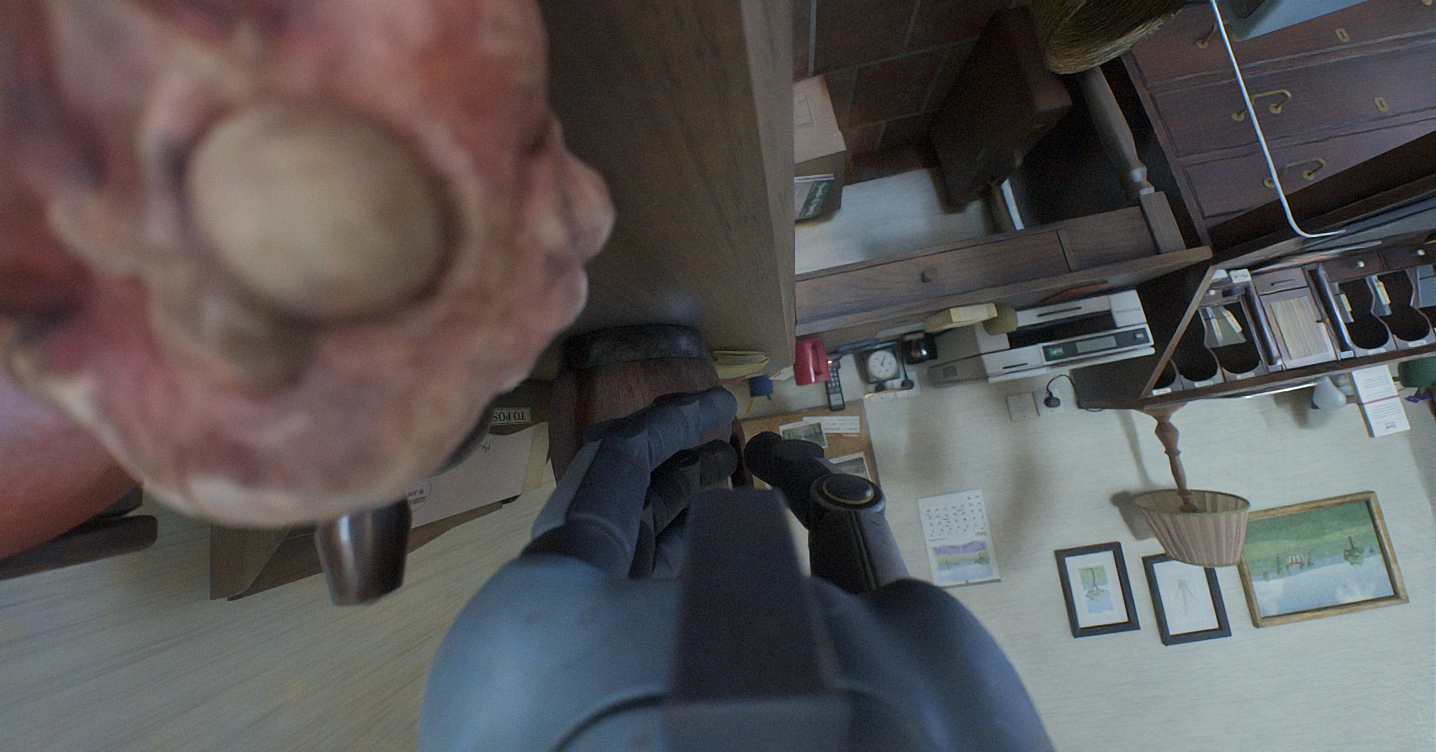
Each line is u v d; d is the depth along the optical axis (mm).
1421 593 903
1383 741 870
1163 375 968
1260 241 606
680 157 92
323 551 79
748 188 110
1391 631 905
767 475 184
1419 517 929
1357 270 874
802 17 827
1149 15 648
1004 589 1114
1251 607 975
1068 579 1077
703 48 64
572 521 83
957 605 67
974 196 1183
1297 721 919
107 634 175
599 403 215
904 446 1227
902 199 1341
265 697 230
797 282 819
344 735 267
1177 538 901
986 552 1135
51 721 151
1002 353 847
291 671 247
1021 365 829
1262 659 959
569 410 220
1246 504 841
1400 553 927
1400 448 962
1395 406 852
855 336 907
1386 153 451
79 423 71
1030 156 1144
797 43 892
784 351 464
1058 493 1125
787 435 1280
